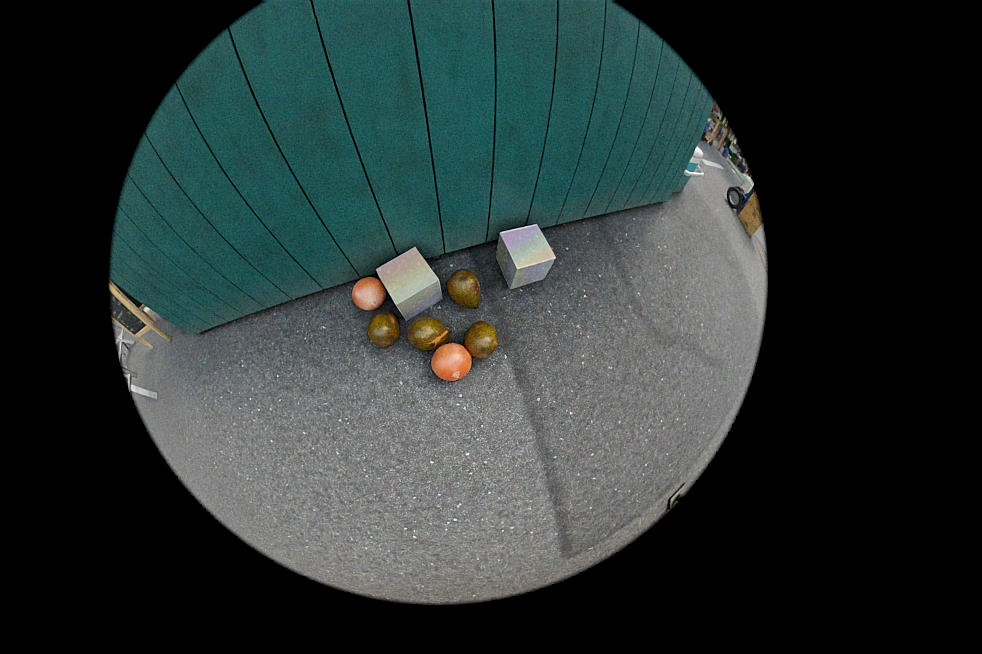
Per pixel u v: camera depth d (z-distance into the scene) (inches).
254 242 15.34
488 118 12.70
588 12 4.29
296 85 7.40
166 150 4.82
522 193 19.71
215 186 9.65
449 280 21.98
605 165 18.02
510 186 18.67
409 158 14.27
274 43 4.46
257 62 4.90
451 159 15.15
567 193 21.01
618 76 8.74
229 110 6.29
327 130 10.67
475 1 5.10
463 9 5.62
